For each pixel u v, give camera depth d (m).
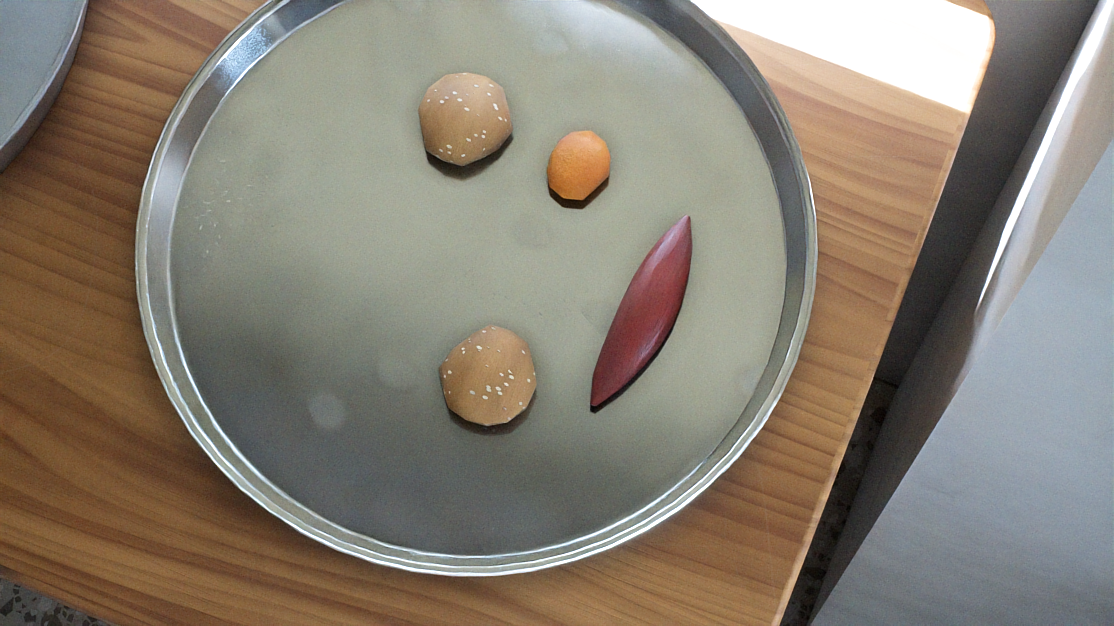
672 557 0.997
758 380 1.020
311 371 1.021
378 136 1.055
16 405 1.017
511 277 1.034
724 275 1.035
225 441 1.008
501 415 1.001
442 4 1.076
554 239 1.040
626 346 1.010
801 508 1.004
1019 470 1.124
